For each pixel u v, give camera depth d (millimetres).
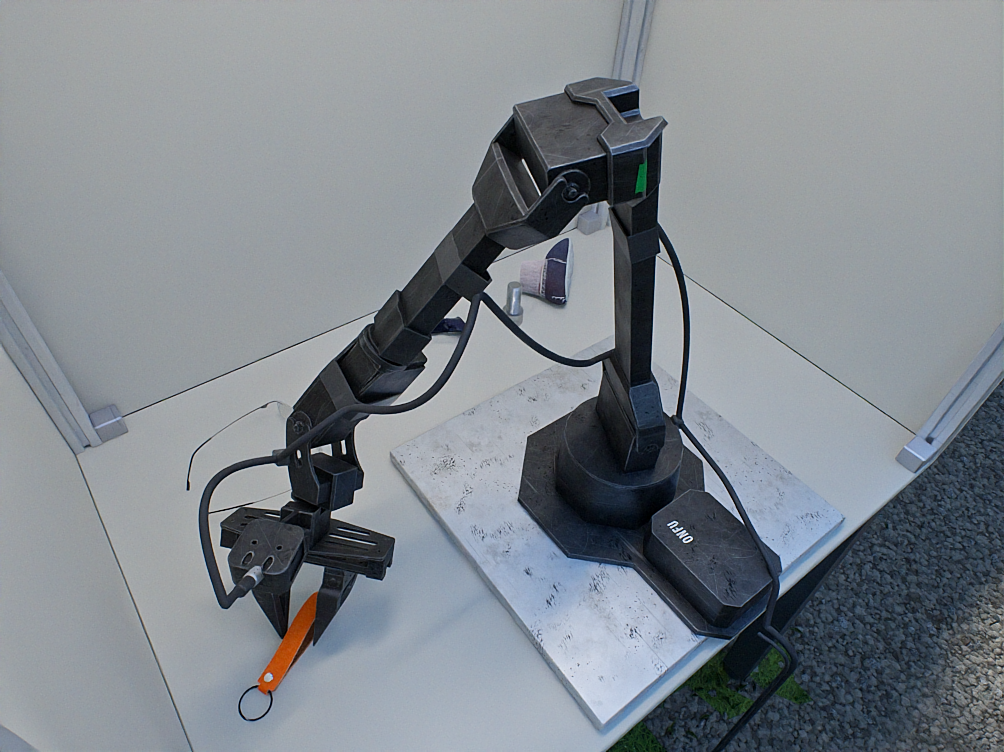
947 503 1646
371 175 840
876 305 833
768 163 873
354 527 634
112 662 455
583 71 949
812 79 783
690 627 656
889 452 840
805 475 811
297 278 866
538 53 883
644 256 515
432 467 778
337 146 788
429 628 665
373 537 621
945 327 776
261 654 641
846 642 1398
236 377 885
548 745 597
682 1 878
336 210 840
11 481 429
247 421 835
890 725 1287
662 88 960
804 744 1260
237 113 696
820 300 894
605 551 702
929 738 1276
